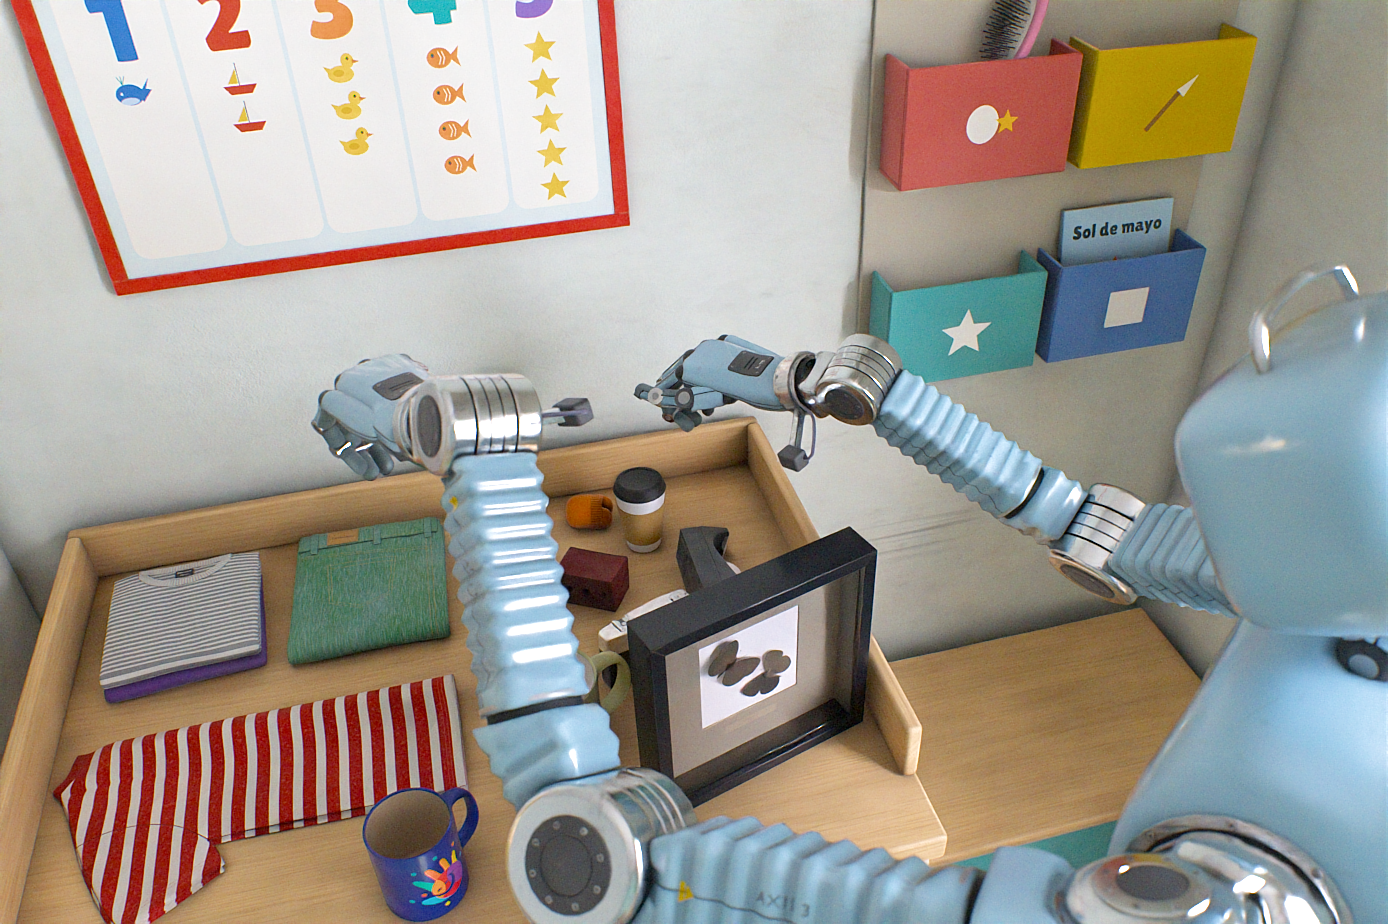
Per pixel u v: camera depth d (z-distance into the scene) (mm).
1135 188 1551
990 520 1872
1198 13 1418
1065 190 1524
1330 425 473
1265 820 563
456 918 1061
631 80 1298
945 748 1793
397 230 1321
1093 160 1425
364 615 1352
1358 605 492
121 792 1175
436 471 738
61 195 1211
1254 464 502
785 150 1397
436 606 1366
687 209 1410
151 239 1254
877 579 1886
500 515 719
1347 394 473
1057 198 1528
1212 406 526
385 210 1304
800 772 1189
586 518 1496
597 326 1475
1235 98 1424
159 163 1209
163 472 1437
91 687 1309
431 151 1277
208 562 1426
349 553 1446
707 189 1401
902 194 1465
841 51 1341
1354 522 477
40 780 1173
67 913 1070
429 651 1345
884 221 1482
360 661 1334
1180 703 1852
